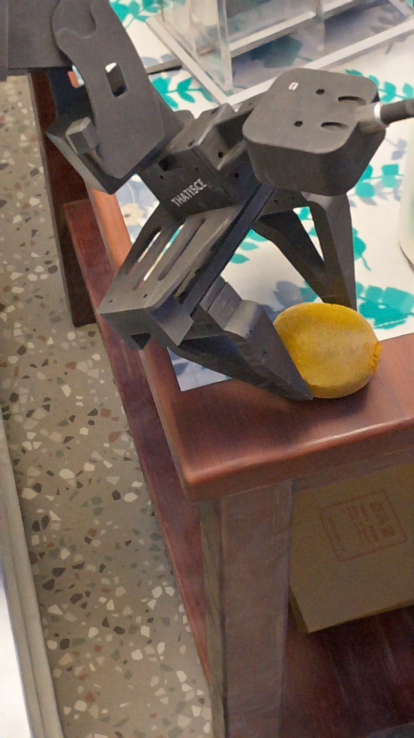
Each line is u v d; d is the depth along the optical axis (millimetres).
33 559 1547
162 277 652
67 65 622
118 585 1528
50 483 1598
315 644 1253
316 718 1217
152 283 649
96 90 624
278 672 1012
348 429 737
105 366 1680
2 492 1440
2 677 843
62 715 1452
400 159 832
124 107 631
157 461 1357
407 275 788
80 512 1577
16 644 858
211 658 1040
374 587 1271
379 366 757
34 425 1639
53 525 1569
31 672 1319
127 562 1543
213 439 735
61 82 671
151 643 1492
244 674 997
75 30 617
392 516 1309
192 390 752
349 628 1260
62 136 642
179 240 664
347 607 1262
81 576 1535
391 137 842
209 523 845
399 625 1261
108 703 1458
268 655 982
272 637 959
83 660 1483
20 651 1330
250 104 729
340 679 1235
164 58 882
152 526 1565
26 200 1821
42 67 618
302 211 814
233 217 651
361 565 1283
